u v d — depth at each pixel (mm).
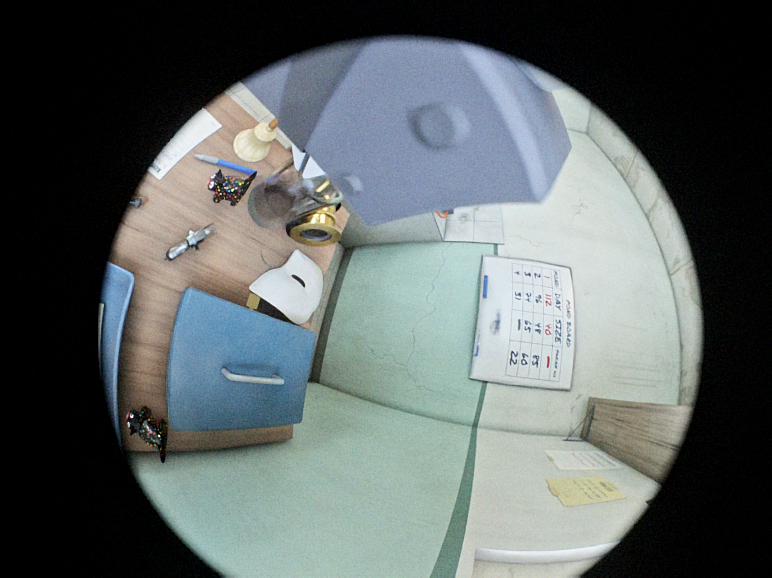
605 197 771
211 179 128
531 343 907
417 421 912
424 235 1211
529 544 133
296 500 205
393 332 1224
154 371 124
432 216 1006
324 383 1337
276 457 305
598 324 760
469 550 147
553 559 93
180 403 123
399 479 359
